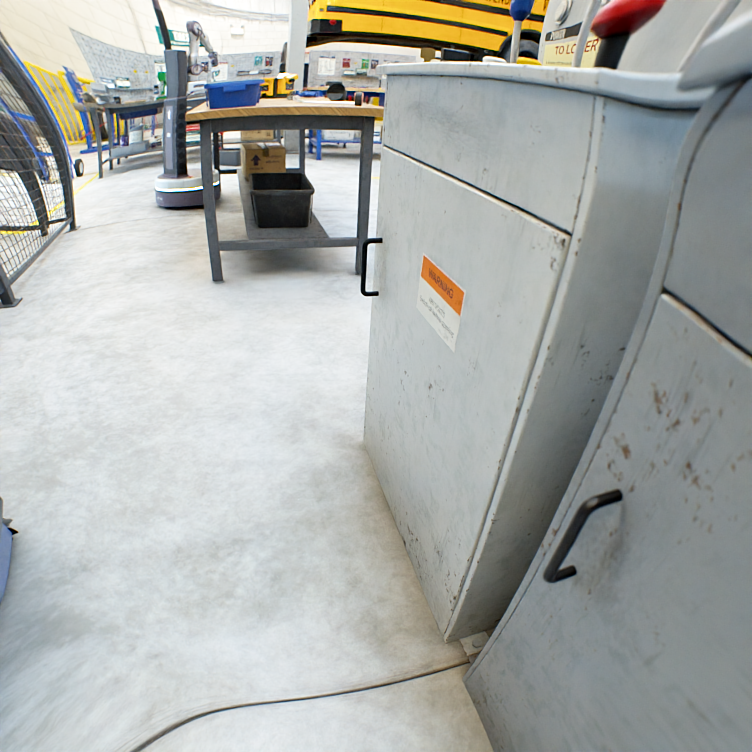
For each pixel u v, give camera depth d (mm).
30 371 1491
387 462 1087
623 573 374
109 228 2949
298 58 5205
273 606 895
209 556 979
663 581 320
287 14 9934
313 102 2128
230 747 641
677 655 312
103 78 4622
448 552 779
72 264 2388
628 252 428
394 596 935
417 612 906
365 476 1215
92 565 895
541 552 515
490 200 534
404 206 799
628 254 429
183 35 9596
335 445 1308
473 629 844
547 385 500
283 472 1208
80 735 668
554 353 475
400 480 1002
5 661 746
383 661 810
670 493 322
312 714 694
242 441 1297
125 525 1016
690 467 300
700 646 295
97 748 656
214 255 2132
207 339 1760
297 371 1615
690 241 282
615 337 490
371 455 1250
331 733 665
